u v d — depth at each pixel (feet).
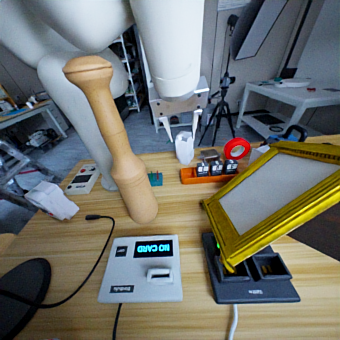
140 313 0.618
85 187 1.205
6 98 7.909
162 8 0.366
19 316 0.627
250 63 7.691
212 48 7.252
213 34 6.898
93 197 1.209
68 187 1.215
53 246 0.905
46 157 7.891
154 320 0.597
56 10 0.386
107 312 0.633
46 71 0.659
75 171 1.555
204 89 0.692
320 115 5.921
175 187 1.191
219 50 7.309
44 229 1.013
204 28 6.753
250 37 5.352
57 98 0.747
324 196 0.460
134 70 14.257
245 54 5.995
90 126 0.869
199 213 0.972
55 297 0.697
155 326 0.583
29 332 0.611
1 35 0.693
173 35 0.421
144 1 0.363
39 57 0.762
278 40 7.068
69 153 7.956
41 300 0.682
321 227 0.641
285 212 0.514
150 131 9.109
